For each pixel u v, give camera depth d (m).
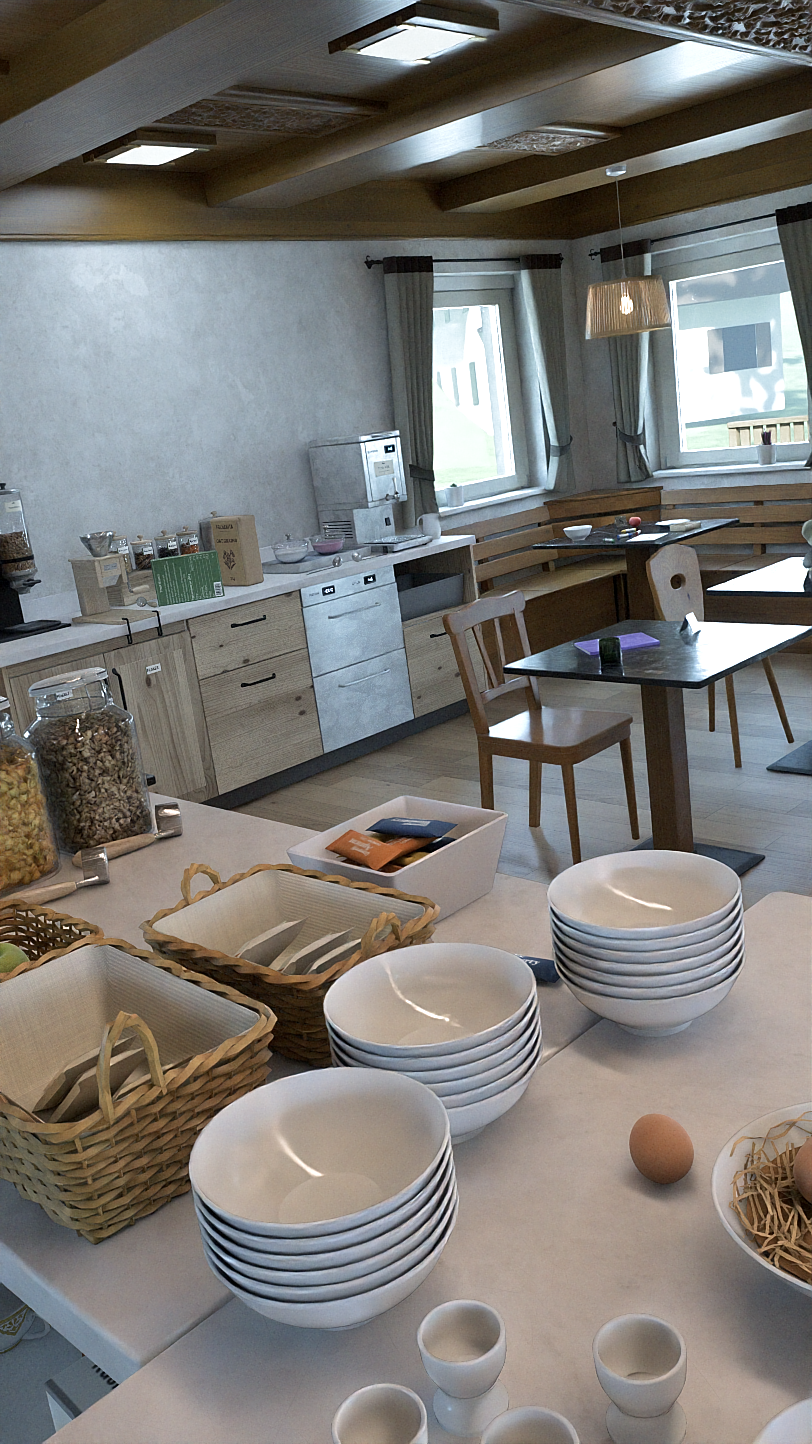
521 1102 0.948
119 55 3.152
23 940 1.328
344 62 3.970
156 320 5.315
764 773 4.723
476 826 1.363
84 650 4.525
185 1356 0.734
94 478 5.167
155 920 1.156
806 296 6.338
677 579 6.907
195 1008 0.991
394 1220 0.683
